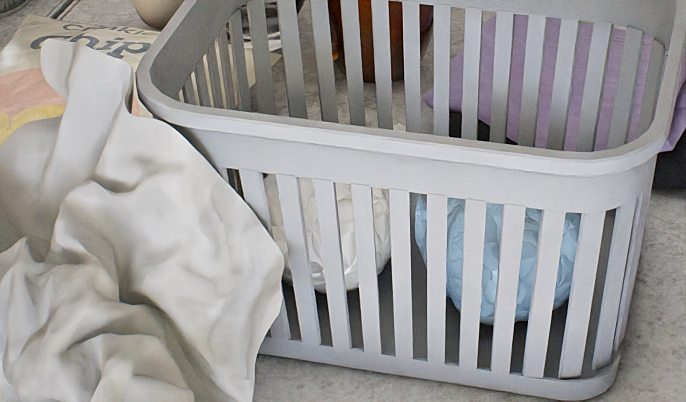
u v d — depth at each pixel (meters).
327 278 0.925
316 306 1.001
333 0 1.205
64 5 1.349
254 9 1.076
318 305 1.002
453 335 0.977
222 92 1.122
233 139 0.897
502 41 1.064
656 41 1.024
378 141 0.869
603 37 1.048
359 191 0.893
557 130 1.071
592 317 0.990
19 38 1.167
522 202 0.872
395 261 0.909
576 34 1.052
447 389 0.940
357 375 0.951
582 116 1.065
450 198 0.992
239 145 0.898
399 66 1.223
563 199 0.865
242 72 1.069
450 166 0.872
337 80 1.238
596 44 1.051
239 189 1.067
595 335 0.976
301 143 0.887
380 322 0.987
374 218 0.995
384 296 1.009
